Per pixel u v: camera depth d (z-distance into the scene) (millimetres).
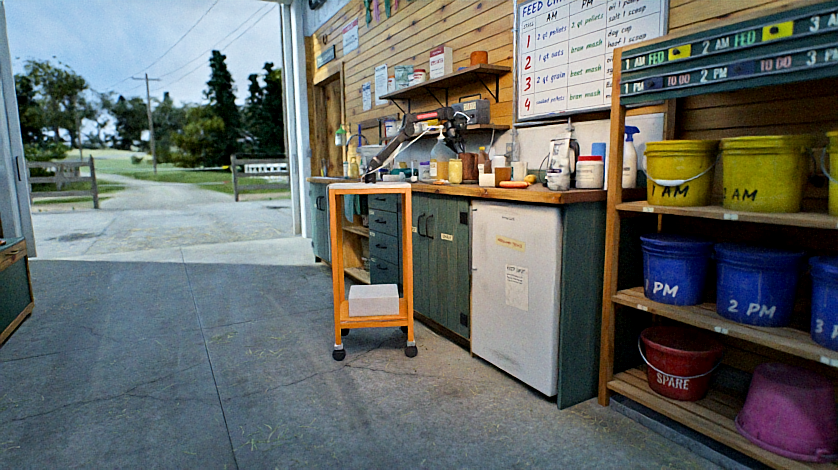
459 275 2453
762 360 1745
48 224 8813
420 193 2748
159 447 1693
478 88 3137
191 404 2002
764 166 1409
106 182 27676
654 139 2052
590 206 1848
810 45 1219
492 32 2960
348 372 2293
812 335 1361
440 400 2006
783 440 1410
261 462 1601
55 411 1953
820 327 1317
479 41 3096
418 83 3455
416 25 3786
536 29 2607
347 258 4165
